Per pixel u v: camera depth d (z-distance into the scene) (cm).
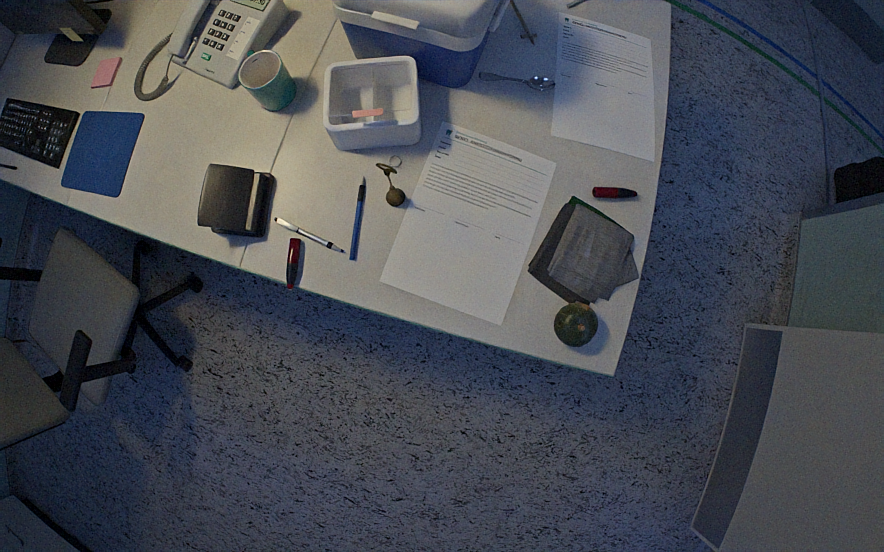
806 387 94.5
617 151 65.4
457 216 64.6
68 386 69.5
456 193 64.8
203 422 135.0
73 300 91.2
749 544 93.8
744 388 127.7
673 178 140.8
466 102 65.8
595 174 65.3
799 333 103.7
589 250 62.0
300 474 134.3
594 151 65.5
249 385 135.9
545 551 132.8
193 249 64.3
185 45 60.9
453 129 65.3
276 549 132.2
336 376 136.4
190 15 57.9
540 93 66.0
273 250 64.4
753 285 138.7
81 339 70.1
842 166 142.6
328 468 134.5
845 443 70.4
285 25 66.7
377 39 56.0
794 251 131.4
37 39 67.4
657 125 65.9
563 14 66.9
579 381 136.6
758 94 143.7
